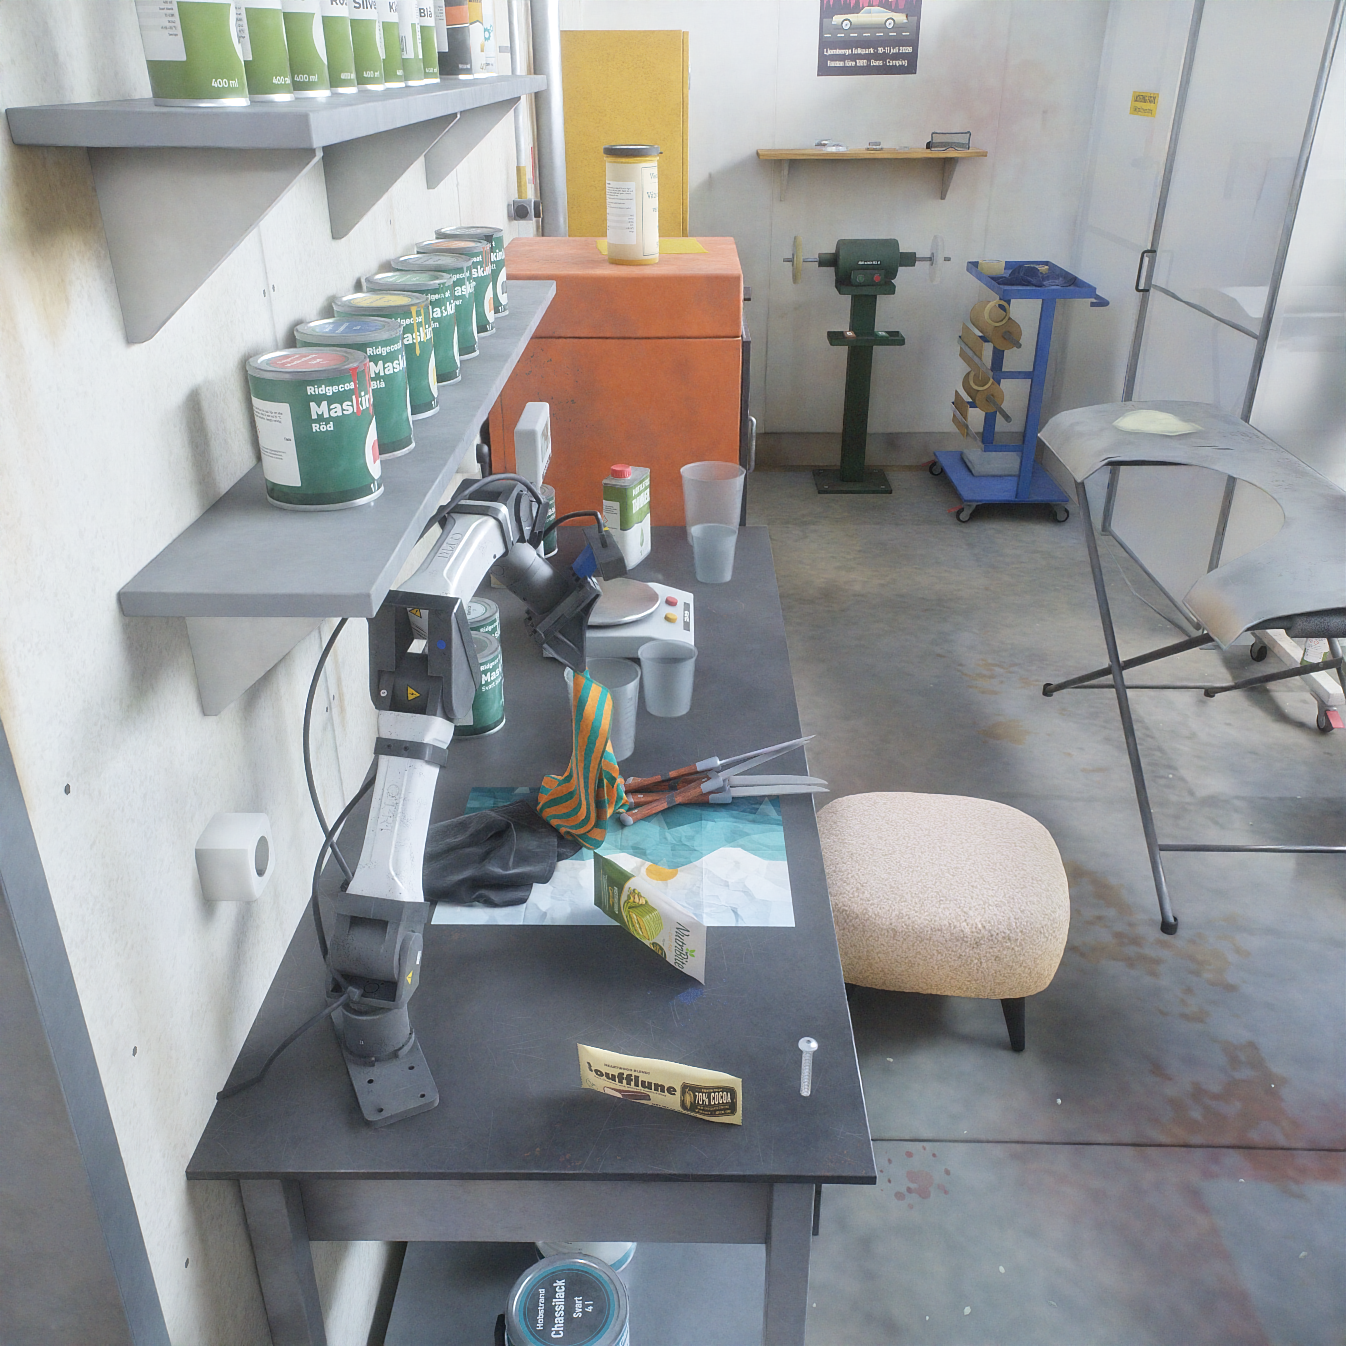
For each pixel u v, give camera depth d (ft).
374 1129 3.772
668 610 6.946
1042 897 7.698
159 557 3.385
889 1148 7.416
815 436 19.566
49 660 2.852
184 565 3.332
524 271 8.280
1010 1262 6.733
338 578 3.247
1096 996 8.604
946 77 17.250
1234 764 11.395
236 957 4.034
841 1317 6.443
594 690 5.057
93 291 3.065
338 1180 3.978
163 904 3.473
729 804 5.382
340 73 3.790
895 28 16.990
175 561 3.359
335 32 3.741
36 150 2.810
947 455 18.920
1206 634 8.743
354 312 4.460
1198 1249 6.816
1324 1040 8.238
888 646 13.691
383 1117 3.770
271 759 4.354
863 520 17.415
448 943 4.552
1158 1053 8.121
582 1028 4.152
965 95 17.347
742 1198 3.987
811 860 5.010
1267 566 8.591
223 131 2.677
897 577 15.504
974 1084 7.872
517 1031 4.141
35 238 2.801
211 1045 3.833
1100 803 10.807
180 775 3.580
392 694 4.025
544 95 11.389
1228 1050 8.149
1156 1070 7.987
